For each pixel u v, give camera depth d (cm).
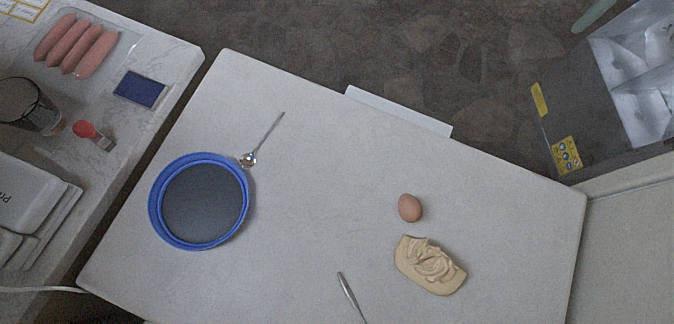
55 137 67.5
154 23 181.3
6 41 73.9
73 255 63.3
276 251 65.0
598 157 134.6
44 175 57.4
